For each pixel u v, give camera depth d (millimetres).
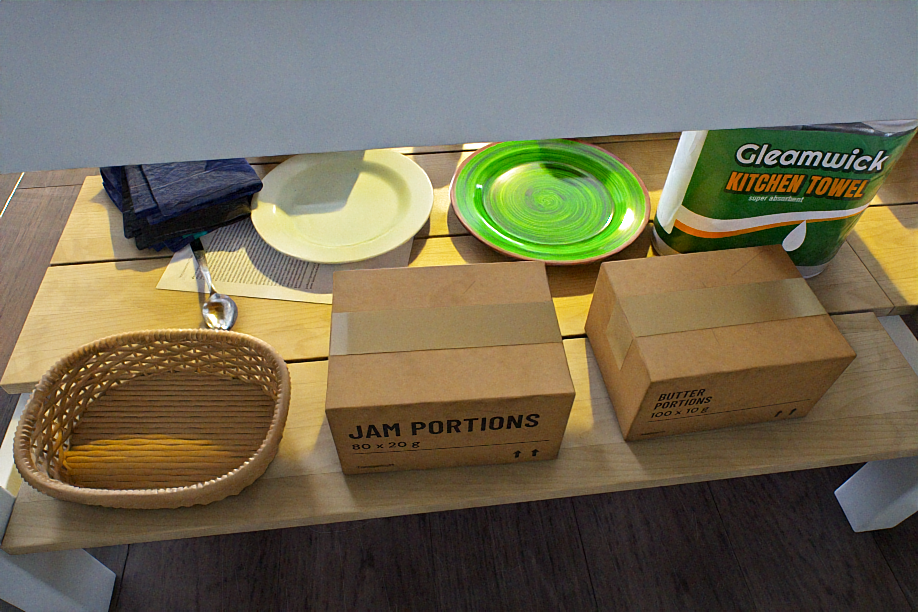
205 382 659
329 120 269
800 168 647
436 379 529
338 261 752
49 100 246
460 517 818
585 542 799
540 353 548
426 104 269
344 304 581
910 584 768
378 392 520
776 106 291
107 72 241
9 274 1085
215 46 238
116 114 255
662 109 285
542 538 801
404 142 282
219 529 570
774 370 559
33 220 1176
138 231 784
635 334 575
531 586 763
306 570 772
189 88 250
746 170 650
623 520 818
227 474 538
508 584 764
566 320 726
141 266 773
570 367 684
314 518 575
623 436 626
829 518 822
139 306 731
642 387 563
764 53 269
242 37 237
